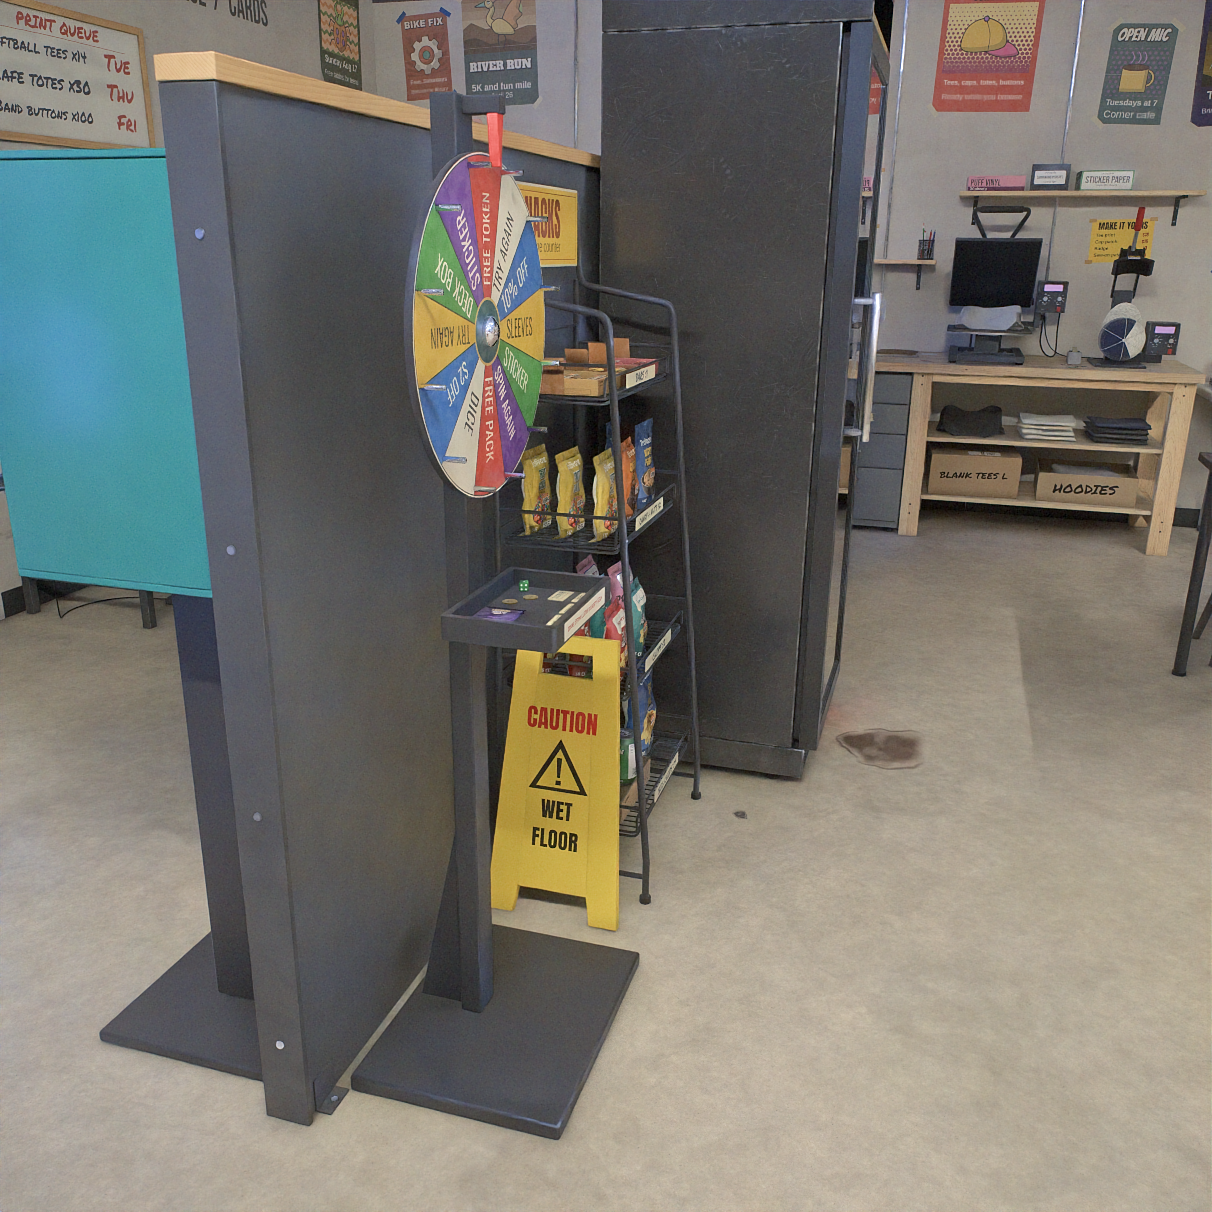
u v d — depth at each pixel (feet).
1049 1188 5.455
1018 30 17.309
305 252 4.972
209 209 4.381
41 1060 6.233
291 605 5.160
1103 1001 6.823
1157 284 17.783
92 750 10.042
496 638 5.297
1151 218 17.530
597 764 7.352
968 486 17.738
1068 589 15.185
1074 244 17.964
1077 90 17.318
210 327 4.538
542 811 7.504
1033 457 19.116
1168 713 11.117
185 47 15.564
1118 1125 5.855
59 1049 6.319
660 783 8.191
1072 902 7.860
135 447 5.013
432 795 6.927
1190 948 7.355
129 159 4.592
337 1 19.065
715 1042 6.432
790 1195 5.397
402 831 6.563
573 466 7.328
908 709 11.143
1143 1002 6.819
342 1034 6.096
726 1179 5.486
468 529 5.585
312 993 5.728
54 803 9.087
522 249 5.643
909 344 19.167
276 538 4.985
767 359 8.482
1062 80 17.338
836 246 8.094
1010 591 15.066
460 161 4.855
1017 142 17.773
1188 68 16.809
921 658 12.545
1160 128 17.143
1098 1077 6.194
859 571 15.928
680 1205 5.334
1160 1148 5.707
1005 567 16.213
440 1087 5.928
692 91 8.071
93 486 5.148
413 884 6.791
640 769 7.481
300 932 5.548
